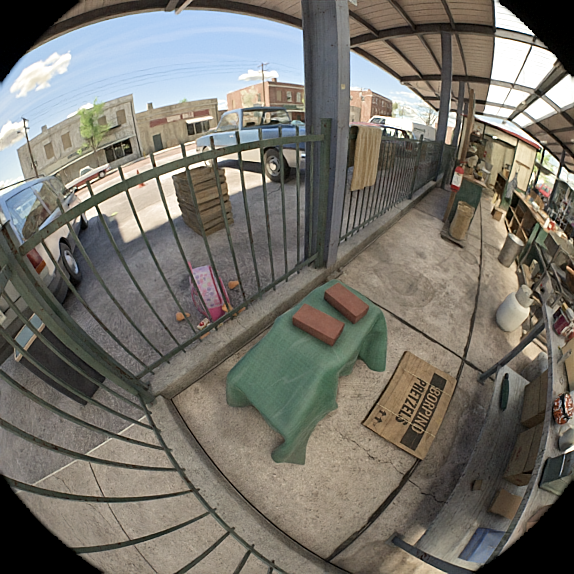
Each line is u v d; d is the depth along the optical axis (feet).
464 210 7.181
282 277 5.006
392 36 8.074
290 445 2.359
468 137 5.912
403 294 5.678
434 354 4.155
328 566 1.031
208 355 4.048
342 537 1.563
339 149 3.820
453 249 7.420
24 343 1.708
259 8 5.620
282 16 6.800
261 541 1.408
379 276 6.290
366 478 2.429
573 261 2.083
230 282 5.985
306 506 2.134
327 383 2.497
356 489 2.294
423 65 13.633
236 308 4.336
